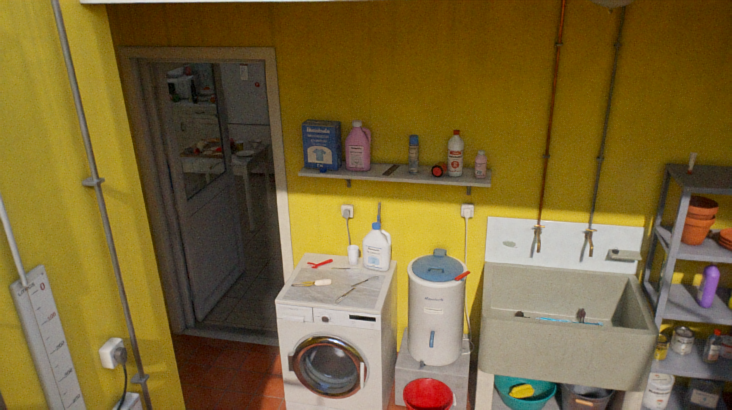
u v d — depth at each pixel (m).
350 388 3.214
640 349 2.785
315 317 3.108
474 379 3.722
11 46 1.384
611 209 3.146
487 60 2.969
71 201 1.625
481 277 3.498
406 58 3.057
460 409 3.430
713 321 2.919
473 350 3.731
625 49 2.804
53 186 1.552
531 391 3.413
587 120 2.981
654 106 2.881
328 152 3.193
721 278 3.168
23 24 1.415
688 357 3.179
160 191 3.861
